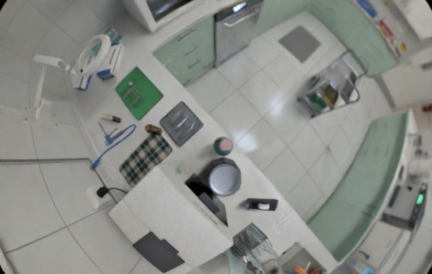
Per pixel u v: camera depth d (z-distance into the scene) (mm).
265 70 1633
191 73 1349
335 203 1275
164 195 329
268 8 1096
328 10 1372
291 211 636
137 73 691
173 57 960
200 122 666
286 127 1577
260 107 1595
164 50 831
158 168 336
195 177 614
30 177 182
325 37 1705
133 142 665
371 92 1632
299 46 1666
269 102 1600
